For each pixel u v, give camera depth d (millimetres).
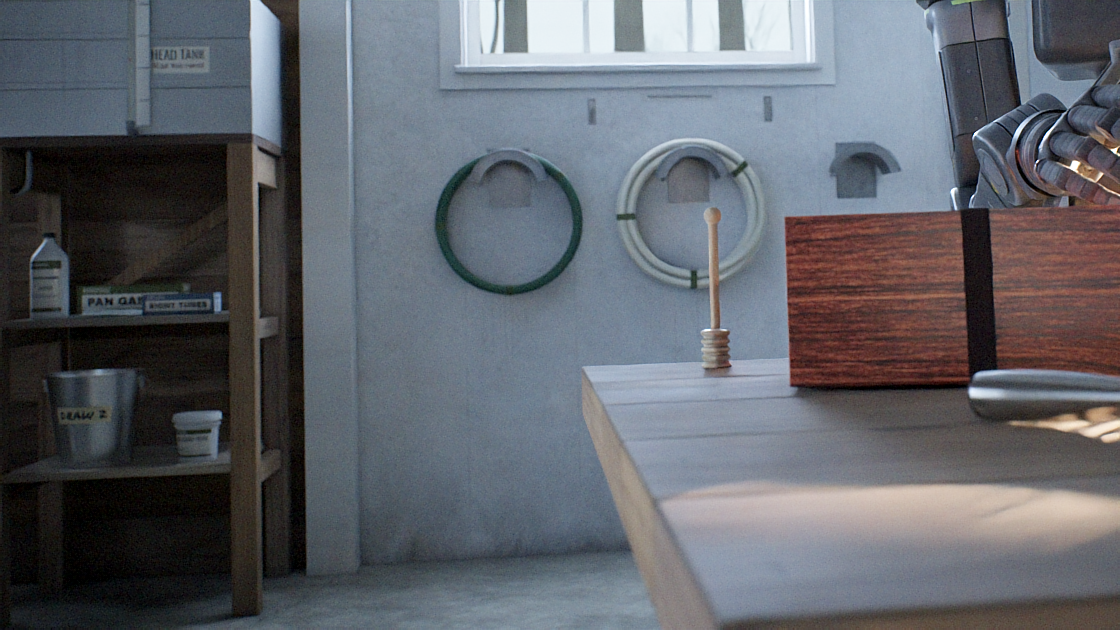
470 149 4650
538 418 4625
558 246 4669
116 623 3841
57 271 3929
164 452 4221
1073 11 1349
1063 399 559
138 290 4175
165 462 3984
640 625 3644
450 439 4582
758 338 4741
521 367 4628
